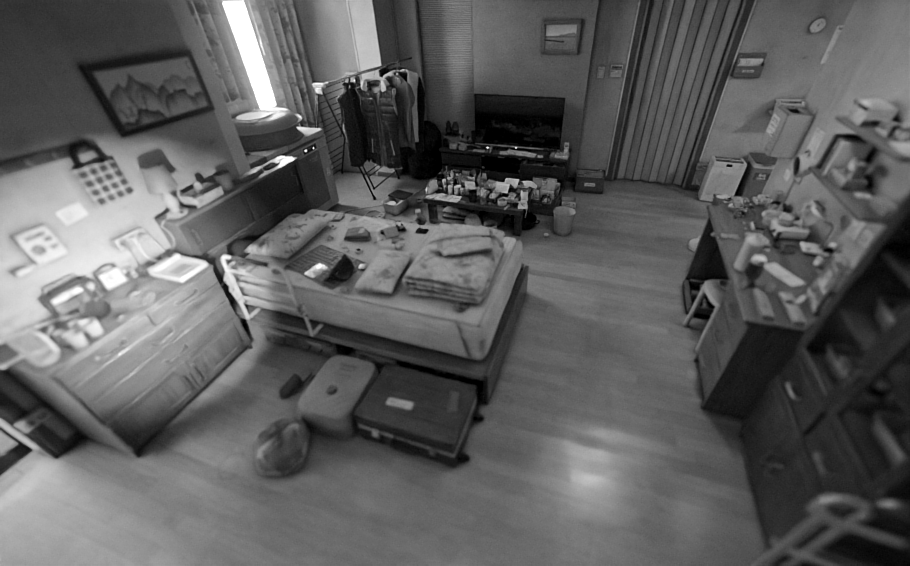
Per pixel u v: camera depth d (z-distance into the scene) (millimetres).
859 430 1435
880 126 1875
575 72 4290
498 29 4287
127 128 2231
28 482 2103
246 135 3498
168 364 2231
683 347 2722
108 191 2163
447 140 4896
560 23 4052
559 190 4540
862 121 1967
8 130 1818
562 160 4481
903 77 1976
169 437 2279
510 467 2083
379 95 3992
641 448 2143
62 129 1987
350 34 4371
